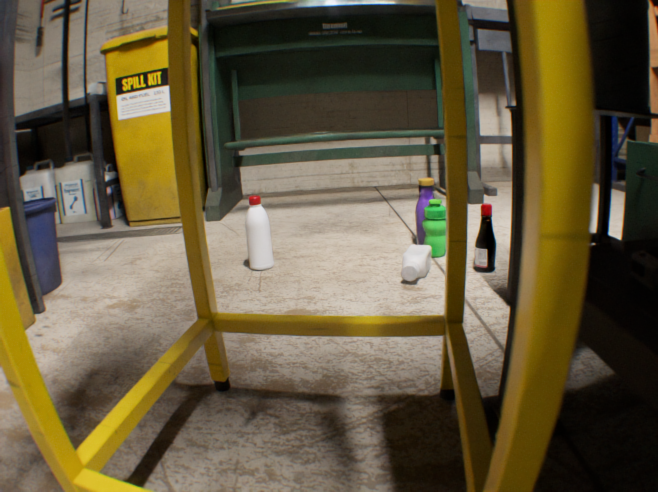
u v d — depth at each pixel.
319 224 1.692
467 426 0.340
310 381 0.657
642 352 0.238
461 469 0.438
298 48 1.837
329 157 2.184
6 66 0.736
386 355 0.722
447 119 0.476
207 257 0.586
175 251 1.435
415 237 1.432
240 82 2.024
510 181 2.553
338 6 1.639
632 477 0.346
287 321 0.577
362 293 0.998
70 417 0.527
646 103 0.571
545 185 0.149
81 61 2.244
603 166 0.810
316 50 1.958
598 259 0.415
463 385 0.403
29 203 1.155
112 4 2.158
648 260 0.326
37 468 0.399
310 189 2.546
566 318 0.162
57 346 0.751
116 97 1.687
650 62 1.634
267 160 2.174
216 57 1.826
